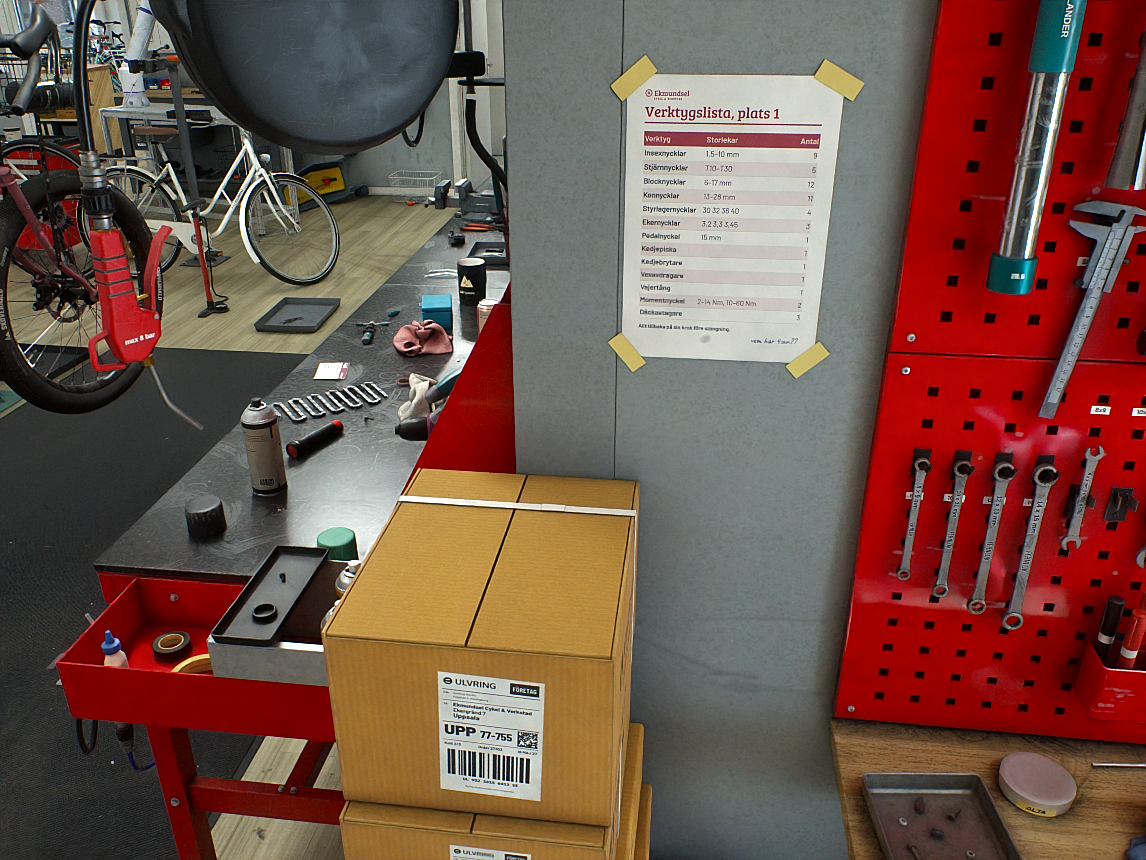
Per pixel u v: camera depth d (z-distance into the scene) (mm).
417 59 964
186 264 6520
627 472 1135
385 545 1005
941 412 1033
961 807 1107
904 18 891
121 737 1672
